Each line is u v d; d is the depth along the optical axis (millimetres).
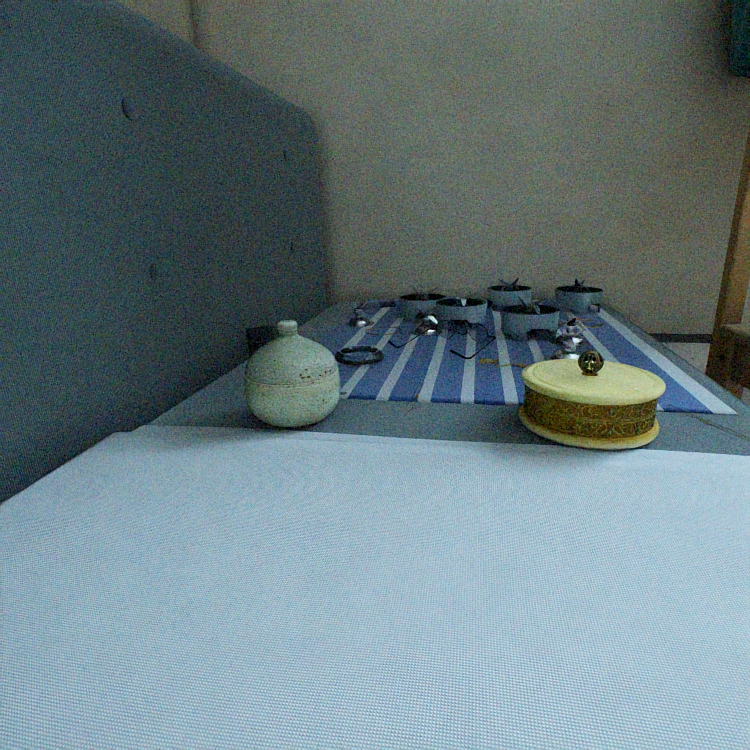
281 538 331
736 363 805
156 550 324
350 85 1184
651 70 1062
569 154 1140
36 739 207
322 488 389
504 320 839
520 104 1128
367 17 1134
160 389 622
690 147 1091
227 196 774
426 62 1139
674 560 299
